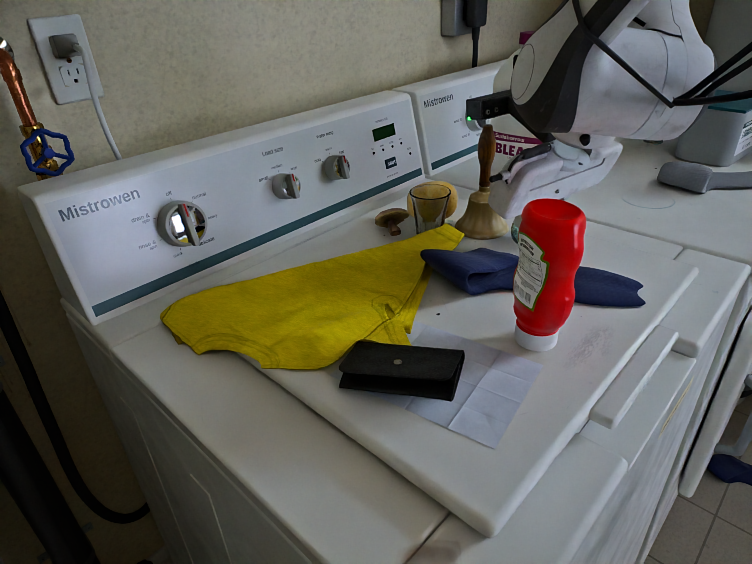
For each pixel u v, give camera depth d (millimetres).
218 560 673
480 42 1449
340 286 657
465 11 1277
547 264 474
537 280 494
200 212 707
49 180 642
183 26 848
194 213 702
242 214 779
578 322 582
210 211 743
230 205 764
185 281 730
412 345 558
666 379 551
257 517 454
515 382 501
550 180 641
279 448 471
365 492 428
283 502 423
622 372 513
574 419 460
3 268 774
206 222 716
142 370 574
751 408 1695
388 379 481
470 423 459
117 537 1095
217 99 933
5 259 772
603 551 560
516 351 543
